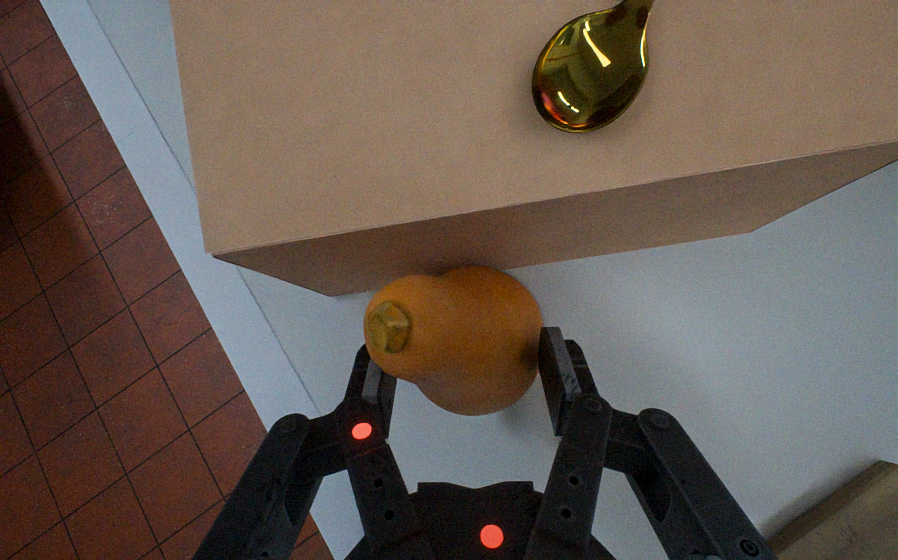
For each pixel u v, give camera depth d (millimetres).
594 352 221
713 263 223
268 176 142
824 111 128
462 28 136
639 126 132
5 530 1129
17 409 1192
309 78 140
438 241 165
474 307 141
